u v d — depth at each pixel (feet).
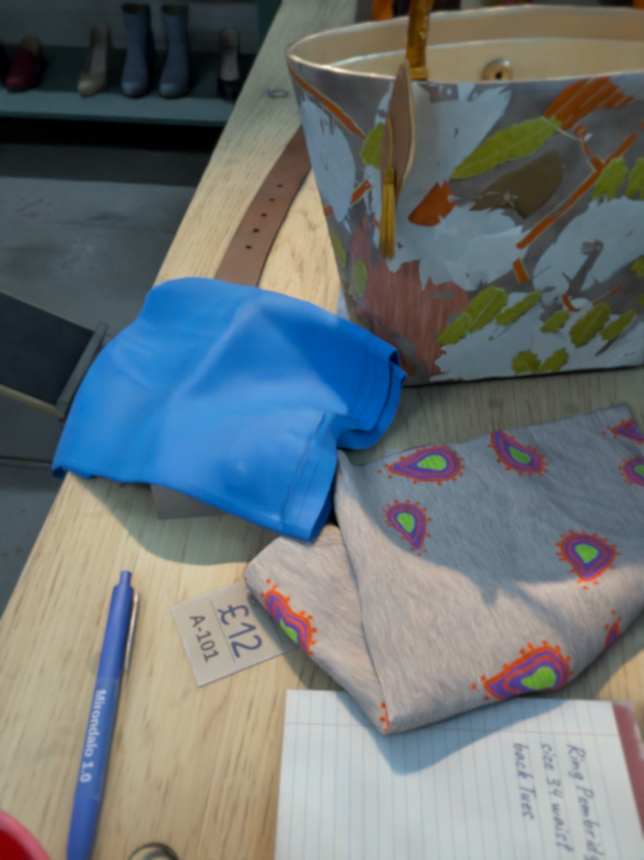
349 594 1.190
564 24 1.445
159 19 8.591
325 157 1.331
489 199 1.303
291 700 1.088
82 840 0.955
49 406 4.840
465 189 1.289
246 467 1.296
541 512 1.311
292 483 1.293
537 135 1.232
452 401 1.567
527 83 1.174
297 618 1.151
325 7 3.341
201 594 1.242
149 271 6.941
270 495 1.290
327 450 1.329
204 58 8.490
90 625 1.202
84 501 1.379
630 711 1.078
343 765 1.025
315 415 1.357
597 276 1.452
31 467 5.219
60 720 1.094
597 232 1.389
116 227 7.478
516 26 1.448
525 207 1.321
